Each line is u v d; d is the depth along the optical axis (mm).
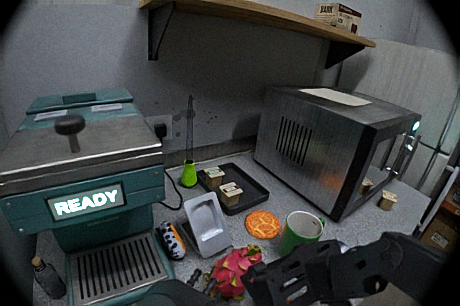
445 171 1455
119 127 279
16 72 397
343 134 498
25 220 190
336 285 181
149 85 598
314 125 568
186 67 632
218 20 616
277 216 577
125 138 251
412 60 707
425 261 126
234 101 781
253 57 741
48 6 378
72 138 203
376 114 538
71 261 348
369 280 178
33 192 186
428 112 695
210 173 652
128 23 495
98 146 228
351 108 559
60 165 193
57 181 197
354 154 483
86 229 365
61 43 431
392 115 560
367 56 870
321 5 711
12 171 168
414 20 1360
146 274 354
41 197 193
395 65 773
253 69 763
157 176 262
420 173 756
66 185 204
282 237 446
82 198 218
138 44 532
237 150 874
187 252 453
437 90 648
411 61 711
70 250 363
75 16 422
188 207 436
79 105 347
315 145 577
